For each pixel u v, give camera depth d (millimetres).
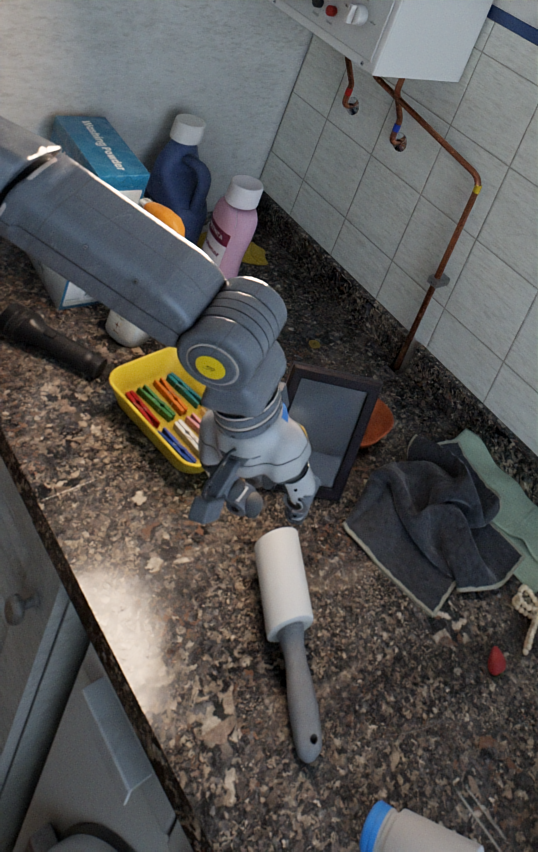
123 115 1315
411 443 1163
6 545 953
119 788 768
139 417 979
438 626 920
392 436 1187
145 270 573
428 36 1190
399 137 1399
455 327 1306
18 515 928
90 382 1043
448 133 1334
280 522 963
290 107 1593
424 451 1148
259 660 799
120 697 739
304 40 1552
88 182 592
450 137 1331
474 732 822
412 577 964
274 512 973
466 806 752
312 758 725
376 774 746
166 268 585
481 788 773
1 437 921
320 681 805
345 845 683
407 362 1373
